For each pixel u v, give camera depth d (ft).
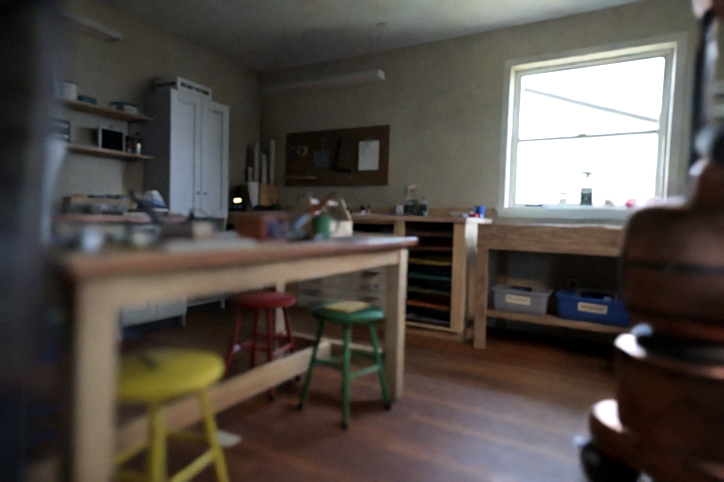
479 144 12.476
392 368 7.115
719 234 3.962
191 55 13.742
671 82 10.629
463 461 5.424
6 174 1.550
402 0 10.734
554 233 9.400
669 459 4.114
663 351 4.333
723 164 3.875
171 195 11.998
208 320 12.199
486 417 6.650
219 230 13.813
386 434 6.024
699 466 3.950
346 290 12.027
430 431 6.150
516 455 5.612
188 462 5.252
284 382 7.789
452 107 12.836
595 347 10.678
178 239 3.994
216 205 13.358
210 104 12.991
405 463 5.335
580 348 10.541
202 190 12.862
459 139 12.751
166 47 13.007
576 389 7.919
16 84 1.579
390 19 11.744
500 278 12.003
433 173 13.149
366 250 6.120
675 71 10.276
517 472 5.238
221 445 5.641
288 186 15.705
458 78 12.737
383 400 7.136
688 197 4.378
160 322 11.137
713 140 3.849
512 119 12.359
